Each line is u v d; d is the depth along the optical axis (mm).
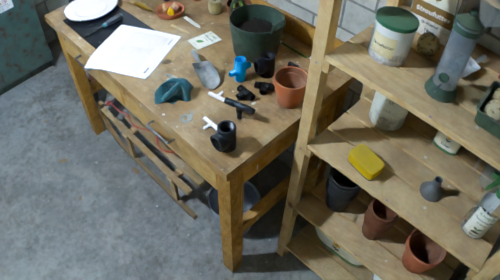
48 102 2564
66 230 1945
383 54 929
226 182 1265
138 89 1388
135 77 1430
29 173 2171
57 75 2753
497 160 762
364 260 1384
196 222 2010
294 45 1578
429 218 1068
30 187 2108
